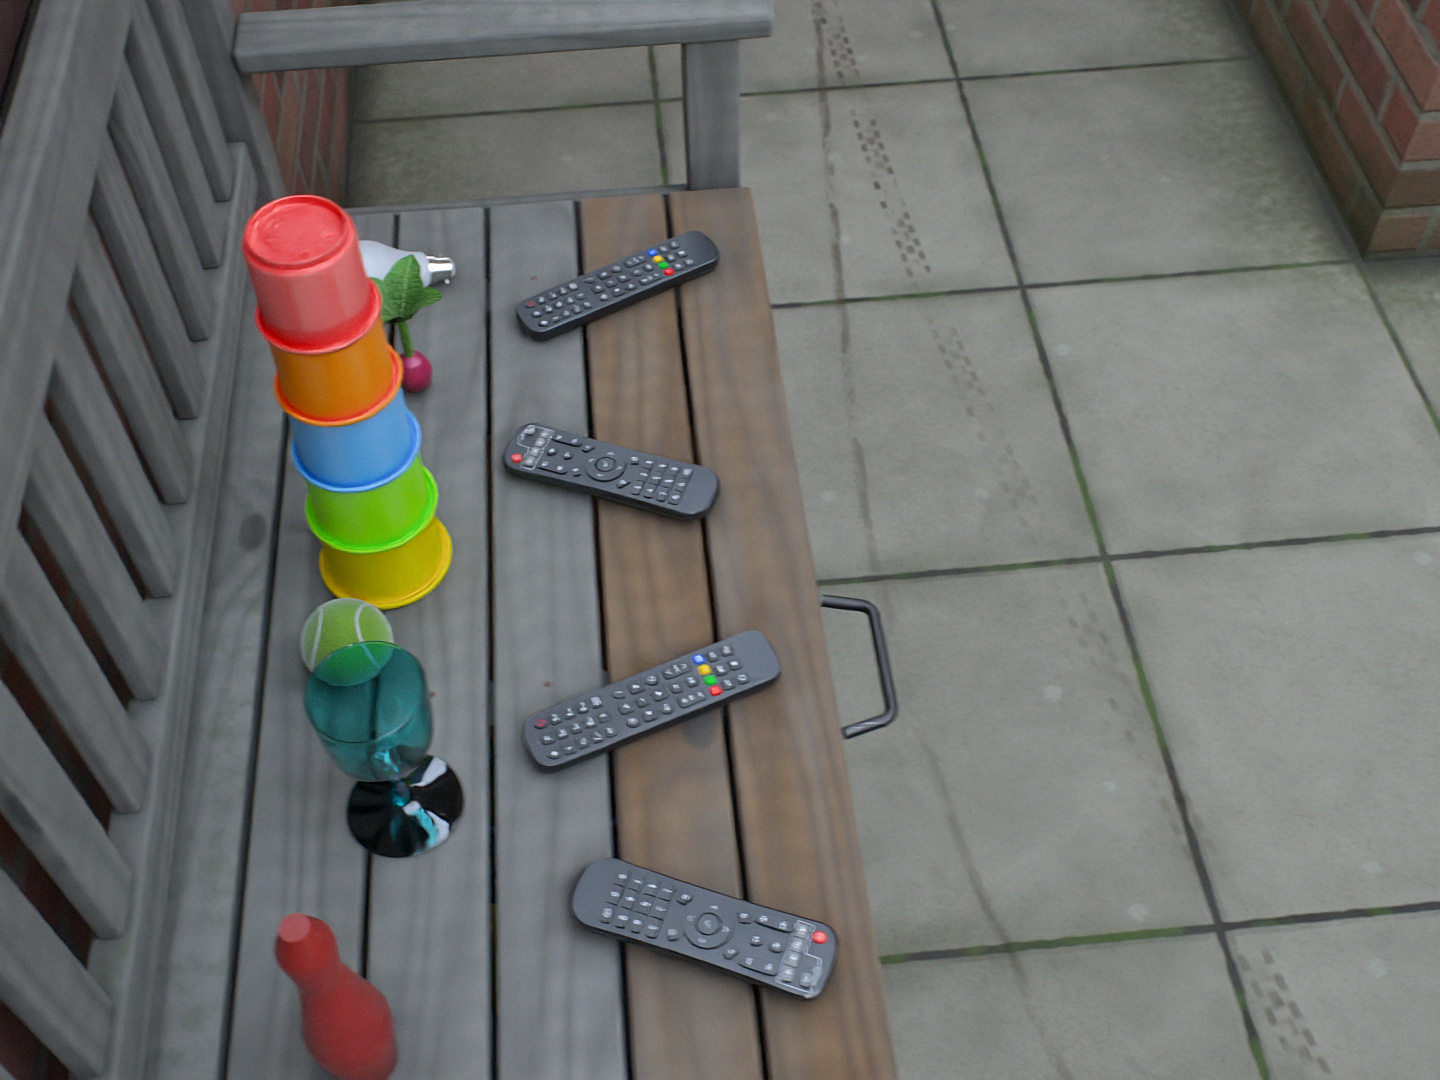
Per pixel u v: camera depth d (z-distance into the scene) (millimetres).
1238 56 2387
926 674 1718
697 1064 1000
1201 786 1629
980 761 1651
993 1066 1455
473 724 1156
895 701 1169
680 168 2246
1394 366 1989
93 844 921
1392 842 1587
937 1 2486
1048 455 1907
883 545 1827
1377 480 1876
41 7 1007
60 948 859
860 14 2467
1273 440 1916
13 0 1034
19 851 928
